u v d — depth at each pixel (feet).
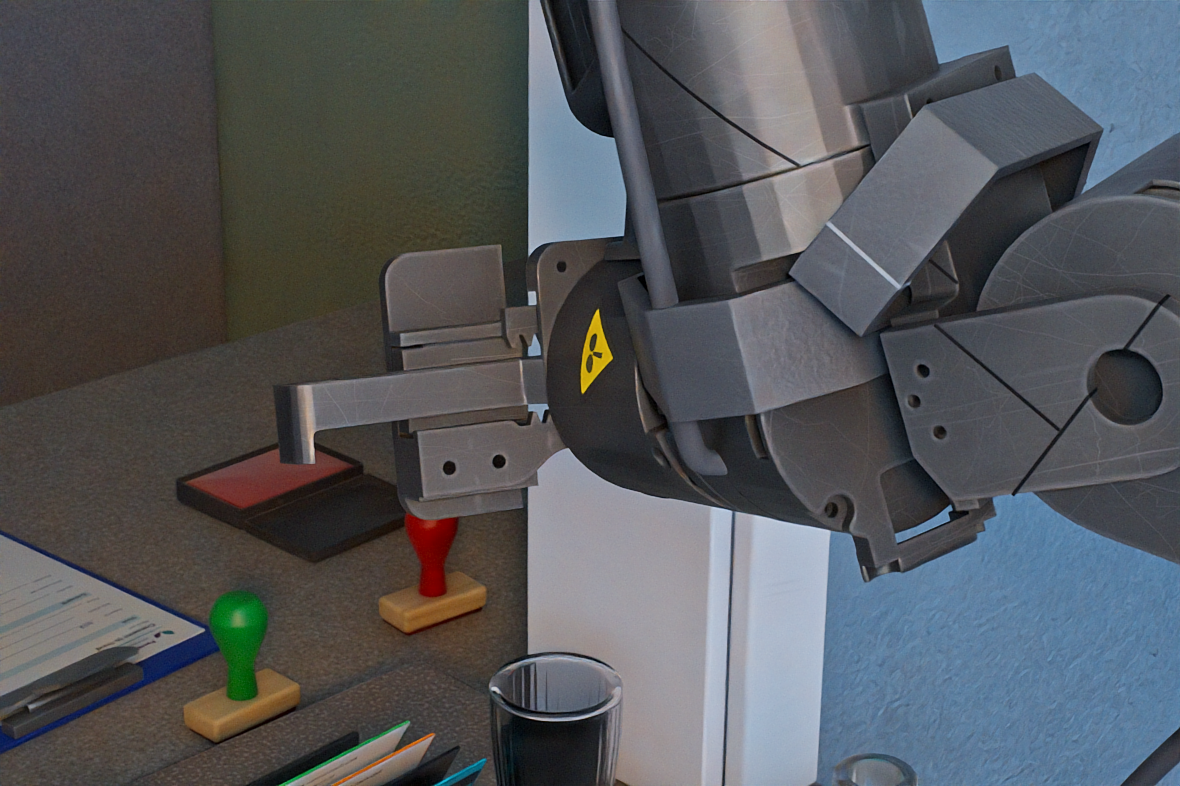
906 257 1.272
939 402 1.274
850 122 1.319
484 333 1.700
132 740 4.102
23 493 5.097
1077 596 4.133
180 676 4.325
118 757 4.046
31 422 5.483
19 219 9.295
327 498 5.070
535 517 3.600
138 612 4.531
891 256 1.275
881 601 3.681
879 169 1.280
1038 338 1.229
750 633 3.378
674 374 1.364
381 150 9.099
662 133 1.348
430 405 1.642
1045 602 4.056
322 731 3.752
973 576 3.861
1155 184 1.229
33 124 9.222
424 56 8.760
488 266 1.725
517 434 1.692
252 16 9.508
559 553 3.579
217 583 4.693
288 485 5.045
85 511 5.013
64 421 5.492
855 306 1.280
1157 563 4.317
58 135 9.319
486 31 8.464
